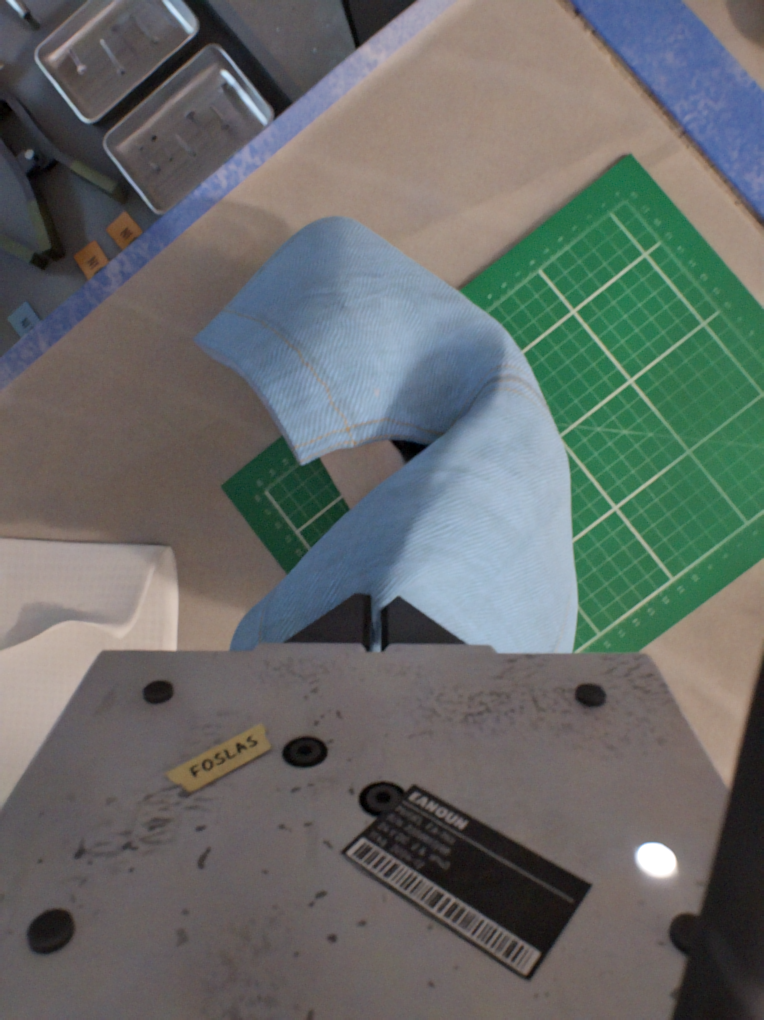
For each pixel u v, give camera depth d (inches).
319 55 53.70
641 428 15.88
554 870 4.24
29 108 26.52
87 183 26.21
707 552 15.70
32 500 17.77
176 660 6.22
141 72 25.73
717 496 15.68
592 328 16.02
